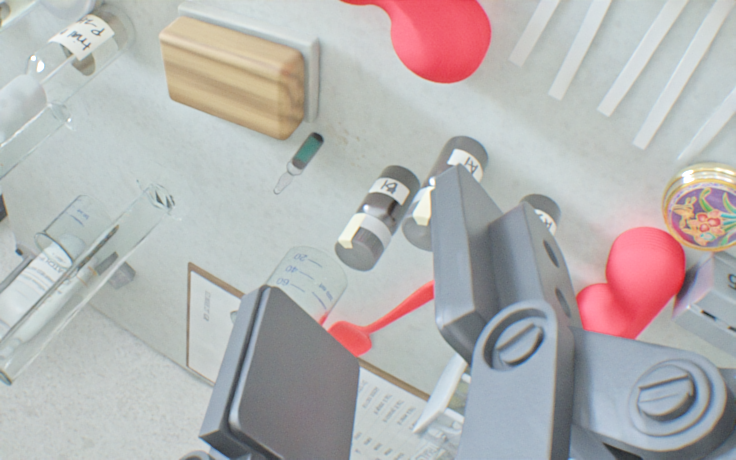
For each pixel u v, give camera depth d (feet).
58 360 2.525
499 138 1.043
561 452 0.192
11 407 2.368
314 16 1.108
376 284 1.478
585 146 0.949
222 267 1.819
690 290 0.901
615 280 0.973
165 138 1.581
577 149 0.962
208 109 1.239
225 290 1.866
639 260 0.927
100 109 1.663
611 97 0.868
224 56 1.129
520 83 0.956
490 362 0.252
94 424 2.371
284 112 1.139
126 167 1.769
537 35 0.886
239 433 0.344
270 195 1.491
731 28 0.694
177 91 1.257
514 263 0.304
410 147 1.169
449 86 1.039
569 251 1.093
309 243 1.523
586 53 0.857
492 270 0.310
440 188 0.360
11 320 2.062
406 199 1.166
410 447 1.878
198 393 2.504
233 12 1.201
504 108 1.002
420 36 0.908
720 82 0.744
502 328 0.258
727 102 0.750
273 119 1.156
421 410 1.697
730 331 0.853
